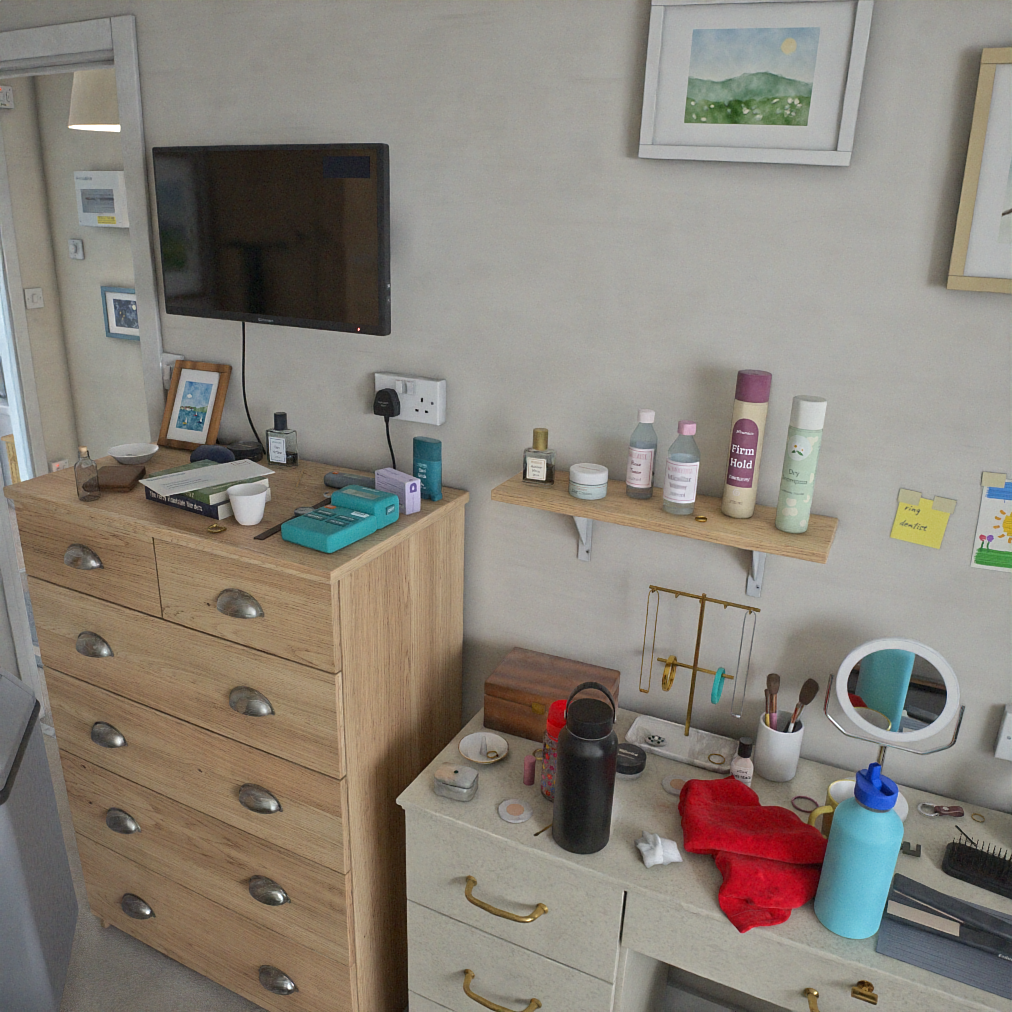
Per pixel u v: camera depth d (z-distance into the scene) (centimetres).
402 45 148.8
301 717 144.4
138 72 176.1
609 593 162.6
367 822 155.5
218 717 154.6
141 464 178.4
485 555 172.7
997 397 123.7
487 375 160.6
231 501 145.4
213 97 169.9
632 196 139.0
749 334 137.1
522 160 145.4
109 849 186.6
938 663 128.6
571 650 170.2
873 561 138.7
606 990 133.1
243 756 154.7
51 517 159.9
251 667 146.4
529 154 144.6
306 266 156.5
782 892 118.1
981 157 113.3
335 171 147.9
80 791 184.6
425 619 162.4
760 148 125.6
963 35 112.4
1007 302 119.5
